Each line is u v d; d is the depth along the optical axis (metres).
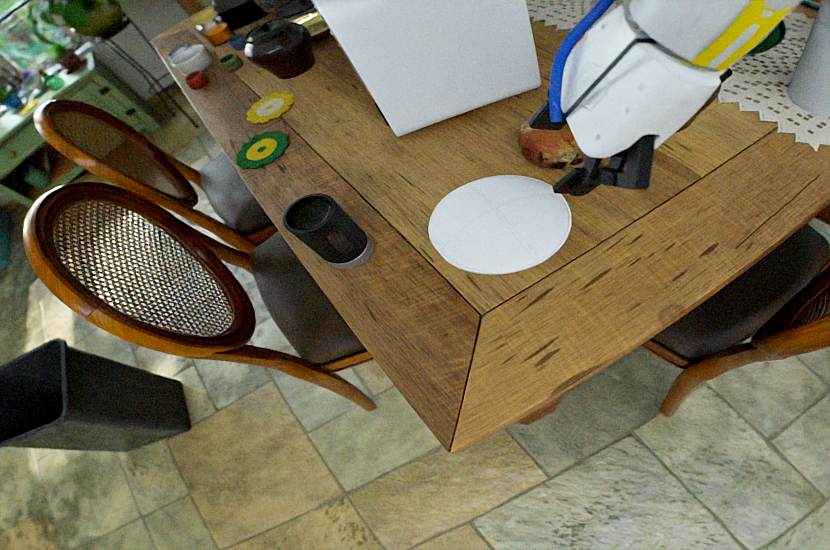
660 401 1.048
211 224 1.060
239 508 1.219
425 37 0.483
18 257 2.289
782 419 0.926
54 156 2.492
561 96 0.320
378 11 0.437
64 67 1.997
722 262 0.431
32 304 2.017
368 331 0.515
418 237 0.558
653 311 0.431
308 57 0.804
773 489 0.855
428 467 1.139
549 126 0.395
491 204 0.508
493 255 0.494
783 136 0.474
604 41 0.263
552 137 0.509
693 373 0.682
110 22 1.667
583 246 0.489
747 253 0.426
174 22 2.243
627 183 0.298
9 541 1.378
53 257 0.536
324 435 1.264
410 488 1.123
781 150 0.466
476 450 1.127
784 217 0.430
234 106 0.843
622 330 0.432
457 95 0.580
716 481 0.911
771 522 0.819
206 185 1.260
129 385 1.243
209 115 0.857
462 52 0.515
